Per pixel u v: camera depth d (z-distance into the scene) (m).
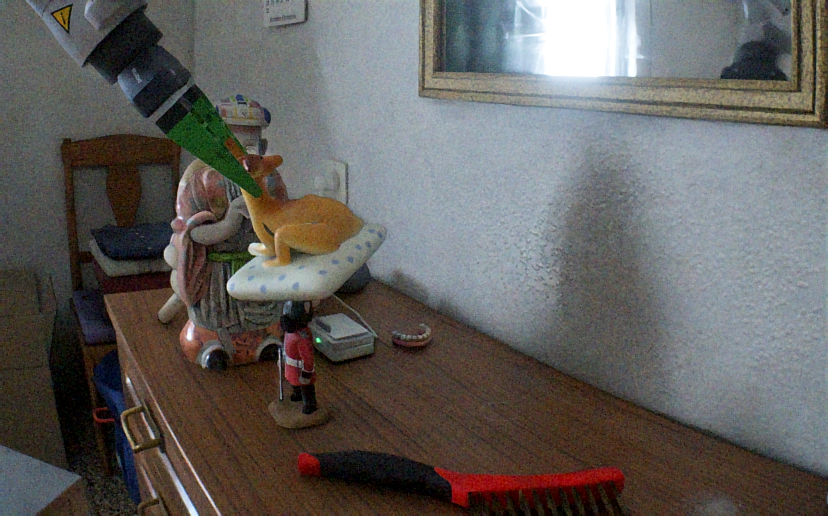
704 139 0.629
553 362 0.801
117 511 1.415
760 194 0.574
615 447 0.585
